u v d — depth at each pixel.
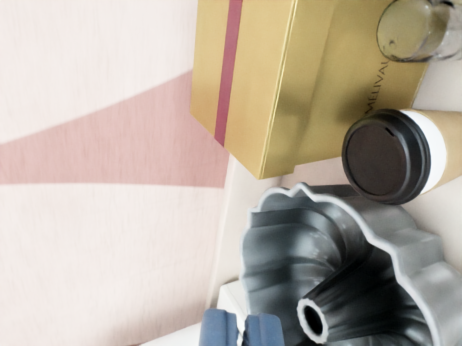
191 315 0.646
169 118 0.411
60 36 0.317
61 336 0.521
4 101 0.324
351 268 0.383
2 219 0.383
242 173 0.486
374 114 0.253
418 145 0.232
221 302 0.595
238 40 0.278
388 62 0.293
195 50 0.343
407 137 0.231
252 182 0.504
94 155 0.393
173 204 0.484
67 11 0.309
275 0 0.234
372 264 0.378
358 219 0.286
